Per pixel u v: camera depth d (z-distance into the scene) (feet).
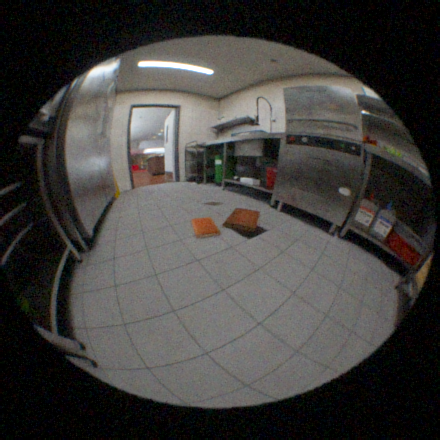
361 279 1.010
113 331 0.536
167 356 0.450
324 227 2.811
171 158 7.694
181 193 5.280
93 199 1.881
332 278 1.264
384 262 1.041
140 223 2.752
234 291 1.310
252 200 4.611
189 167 8.103
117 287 1.138
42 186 0.465
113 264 1.492
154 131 14.625
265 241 2.268
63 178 0.787
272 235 2.458
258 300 1.168
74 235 1.238
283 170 2.952
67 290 0.698
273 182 4.261
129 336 0.561
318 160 2.018
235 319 0.951
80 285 0.912
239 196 5.033
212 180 8.911
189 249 2.021
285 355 0.407
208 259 1.828
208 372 0.307
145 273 1.463
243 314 1.006
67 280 0.852
